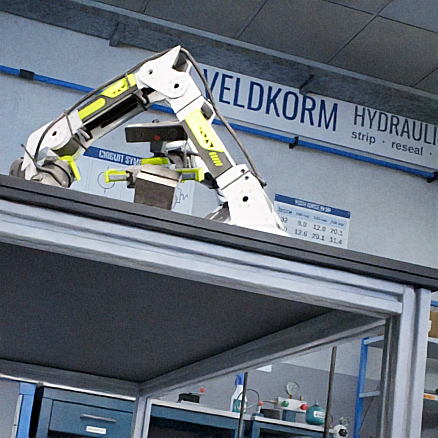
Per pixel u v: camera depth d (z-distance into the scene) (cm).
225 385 473.1
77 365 199.0
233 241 91.8
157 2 478.5
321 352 490.3
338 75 493.2
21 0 456.8
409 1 444.5
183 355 165.1
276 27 486.2
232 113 495.6
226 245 92.6
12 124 464.2
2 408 121.1
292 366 484.6
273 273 94.4
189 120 141.2
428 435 499.6
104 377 211.7
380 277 96.1
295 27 483.5
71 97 474.8
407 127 523.6
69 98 474.4
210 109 144.7
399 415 94.6
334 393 488.6
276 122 501.8
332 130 510.4
